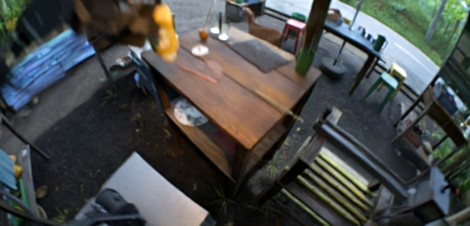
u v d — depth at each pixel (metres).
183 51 0.818
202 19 3.252
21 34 0.090
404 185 0.436
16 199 0.097
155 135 1.538
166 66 0.738
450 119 0.778
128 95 1.847
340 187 0.720
